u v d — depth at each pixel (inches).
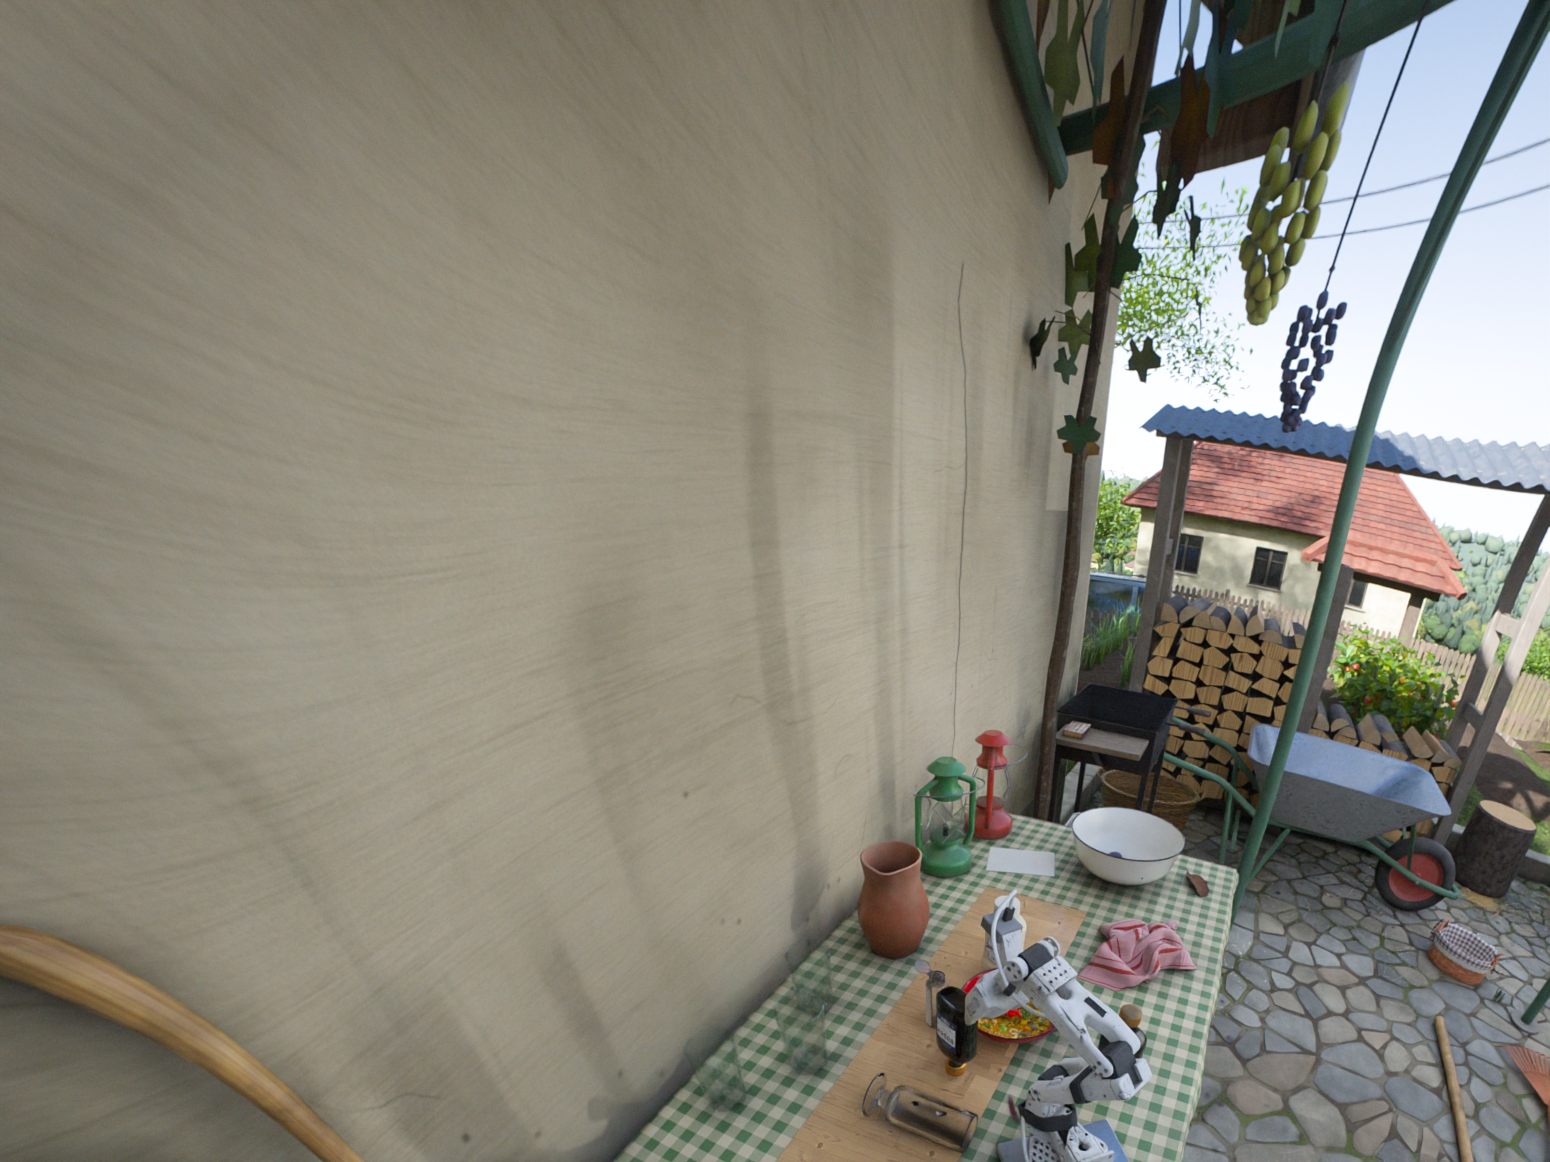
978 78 29.91
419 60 13.54
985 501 49.31
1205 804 133.00
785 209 21.66
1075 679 94.91
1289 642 111.05
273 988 15.02
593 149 16.13
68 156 10.86
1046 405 52.84
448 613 16.60
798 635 34.62
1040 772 77.82
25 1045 11.89
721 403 22.68
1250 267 25.00
